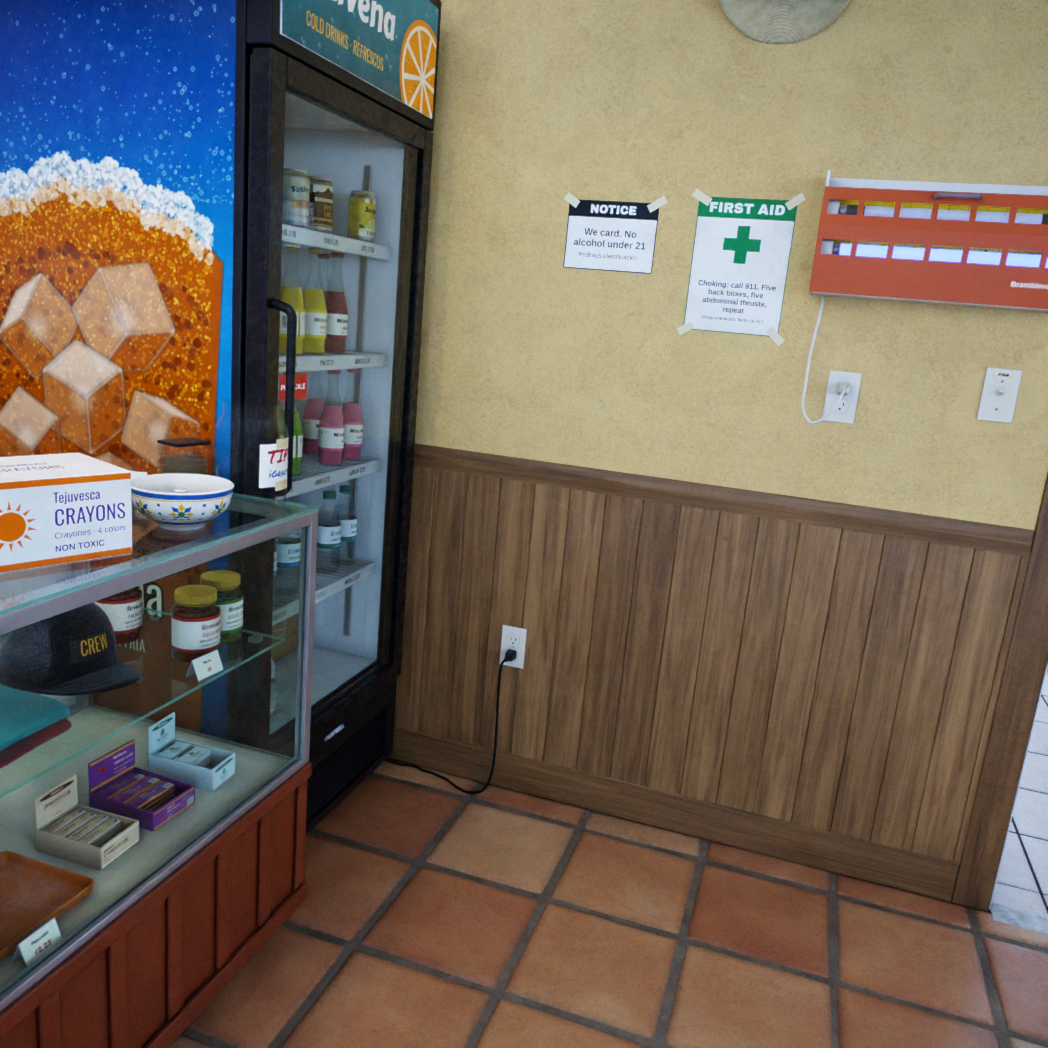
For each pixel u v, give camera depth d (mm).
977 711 2069
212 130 1589
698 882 2165
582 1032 1672
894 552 2060
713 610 2223
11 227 1770
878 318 1980
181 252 1657
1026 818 2598
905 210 1857
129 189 1667
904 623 2083
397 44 1921
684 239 2079
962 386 1953
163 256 1671
